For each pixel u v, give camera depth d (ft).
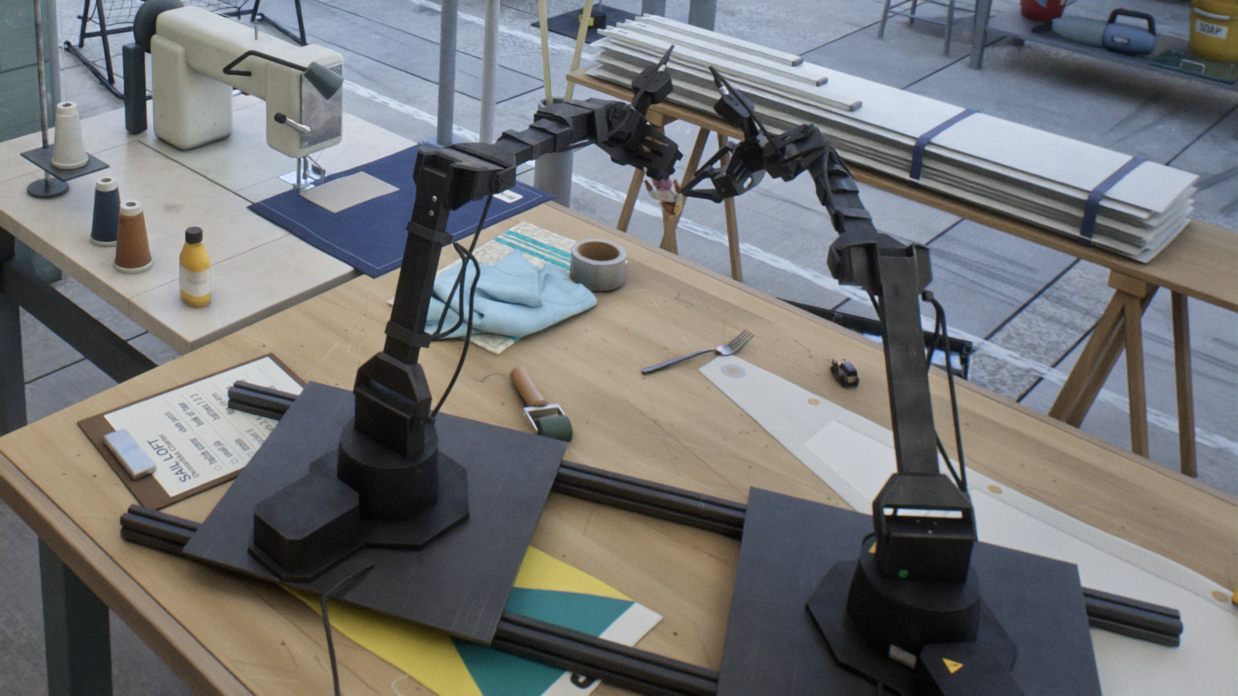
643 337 6.863
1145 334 11.960
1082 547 5.401
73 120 7.949
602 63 12.142
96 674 6.186
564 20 20.328
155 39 8.913
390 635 4.858
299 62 7.940
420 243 5.210
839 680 4.537
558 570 5.201
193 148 9.024
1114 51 17.497
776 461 5.899
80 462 5.782
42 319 8.658
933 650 4.445
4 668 7.984
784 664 4.600
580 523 5.475
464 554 5.091
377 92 17.315
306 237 7.829
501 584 4.941
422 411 5.190
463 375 6.492
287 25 19.889
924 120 10.329
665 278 7.464
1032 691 4.510
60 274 12.450
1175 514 5.614
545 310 6.902
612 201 14.347
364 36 19.477
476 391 6.365
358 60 18.480
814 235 13.684
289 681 4.648
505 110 16.811
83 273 7.451
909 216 14.158
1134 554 5.355
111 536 5.336
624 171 15.104
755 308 7.170
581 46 12.972
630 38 11.959
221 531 5.184
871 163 10.308
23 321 11.744
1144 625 4.894
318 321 6.942
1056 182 9.398
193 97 8.864
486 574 4.990
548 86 13.311
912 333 4.892
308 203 8.248
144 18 9.070
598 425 6.125
